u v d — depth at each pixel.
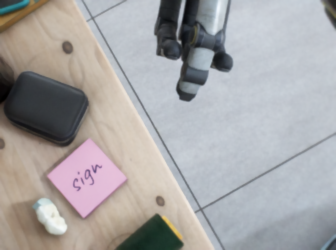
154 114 1.631
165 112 1.629
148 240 0.753
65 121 0.838
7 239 0.828
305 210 1.513
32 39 0.910
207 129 1.602
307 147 1.557
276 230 1.507
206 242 0.795
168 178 0.825
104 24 1.725
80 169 0.833
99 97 0.870
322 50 1.626
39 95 0.853
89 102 0.870
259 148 1.571
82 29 0.904
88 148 0.840
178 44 0.690
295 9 1.668
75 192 0.825
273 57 1.636
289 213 1.515
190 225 0.804
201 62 0.688
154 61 1.674
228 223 1.527
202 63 0.689
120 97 0.867
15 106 0.853
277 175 1.546
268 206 1.526
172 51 0.686
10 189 0.847
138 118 0.855
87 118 0.864
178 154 1.592
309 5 1.667
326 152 1.547
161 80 1.656
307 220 1.505
